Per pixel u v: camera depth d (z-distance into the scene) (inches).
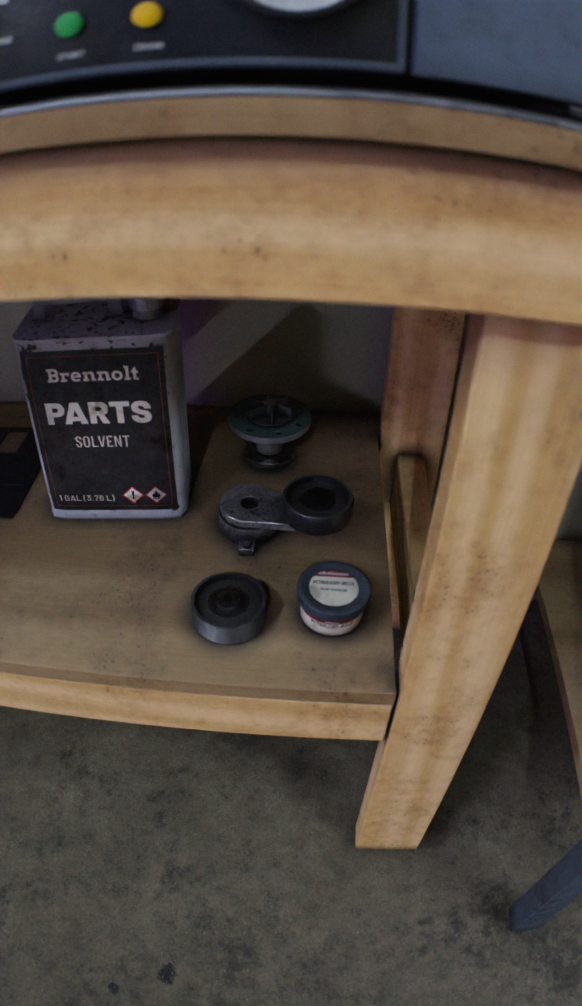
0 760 37.60
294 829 35.26
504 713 41.13
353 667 24.99
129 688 24.99
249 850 34.22
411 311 31.25
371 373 37.05
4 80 10.02
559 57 9.21
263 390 38.23
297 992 27.82
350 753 39.11
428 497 33.93
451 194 11.29
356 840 33.86
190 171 11.33
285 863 33.65
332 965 29.02
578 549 40.36
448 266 12.26
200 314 35.32
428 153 10.81
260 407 32.54
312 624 25.91
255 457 34.11
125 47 9.72
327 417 38.02
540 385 15.42
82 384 26.41
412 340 32.26
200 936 30.17
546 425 16.15
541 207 11.23
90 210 11.88
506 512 18.08
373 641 25.95
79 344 25.23
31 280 12.89
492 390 15.64
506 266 12.12
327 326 35.36
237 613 25.82
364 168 11.12
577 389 15.39
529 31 8.97
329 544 30.10
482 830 34.93
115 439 28.24
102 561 29.00
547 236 11.60
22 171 11.30
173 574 28.52
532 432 16.32
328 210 11.72
